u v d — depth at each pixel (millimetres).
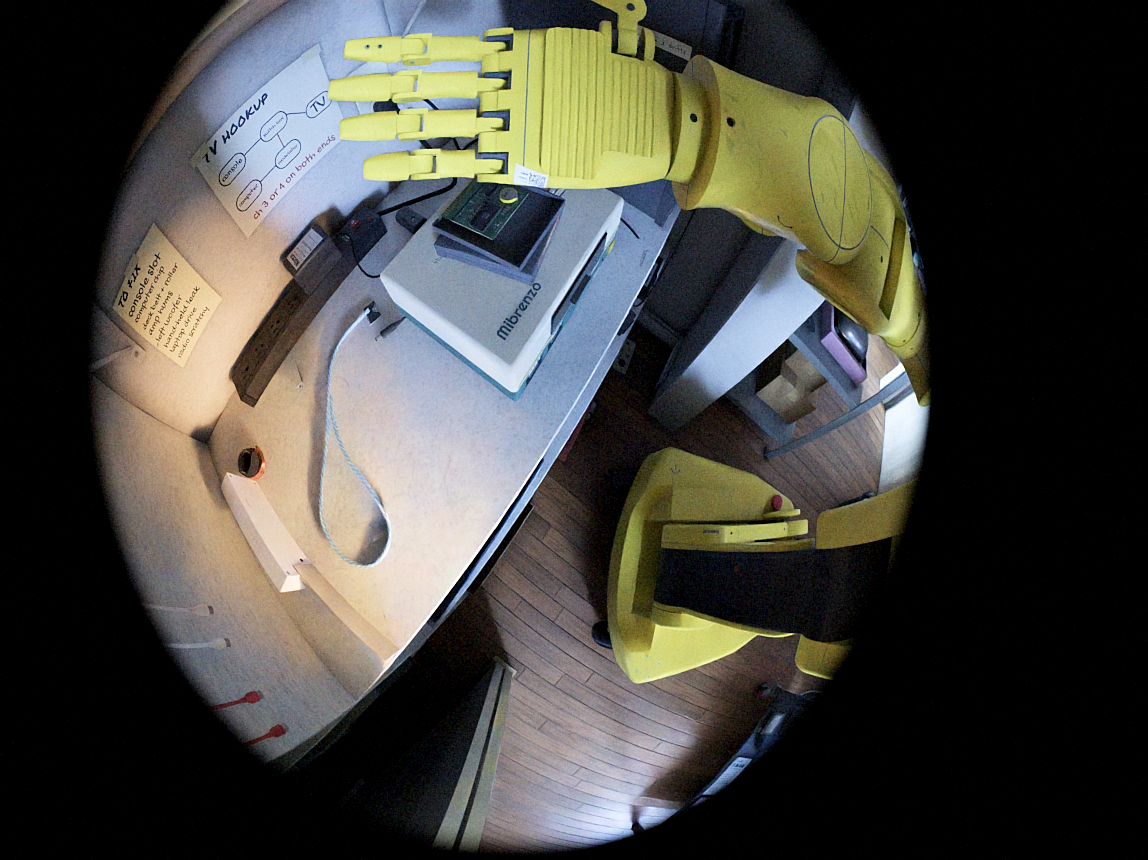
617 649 620
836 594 157
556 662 845
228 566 252
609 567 763
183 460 291
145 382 235
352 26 275
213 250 290
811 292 371
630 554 689
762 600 293
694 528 529
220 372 377
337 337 427
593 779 604
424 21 356
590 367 382
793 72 275
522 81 124
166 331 253
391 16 303
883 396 396
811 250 100
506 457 352
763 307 484
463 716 613
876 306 89
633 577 667
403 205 496
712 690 694
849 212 75
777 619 248
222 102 192
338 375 405
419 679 838
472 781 291
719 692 681
